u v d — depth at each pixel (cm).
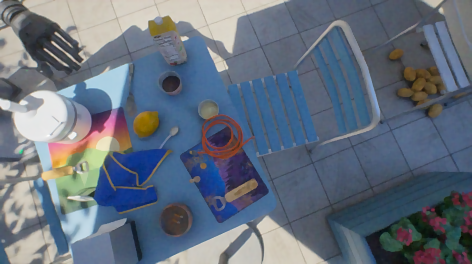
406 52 162.2
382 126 154.8
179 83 78.0
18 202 145.6
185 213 73.8
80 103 79.0
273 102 111.9
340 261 142.9
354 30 164.0
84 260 58.0
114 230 61.7
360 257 113.3
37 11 163.4
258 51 161.0
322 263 142.6
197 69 81.1
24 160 124.7
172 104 79.3
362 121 81.2
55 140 66.9
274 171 150.0
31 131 64.0
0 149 124.4
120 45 160.6
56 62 54.5
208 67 81.2
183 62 80.3
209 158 76.7
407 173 150.7
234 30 163.0
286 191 148.4
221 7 165.4
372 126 76.2
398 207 115.8
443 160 152.1
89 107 78.8
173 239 73.3
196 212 74.5
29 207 145.2
